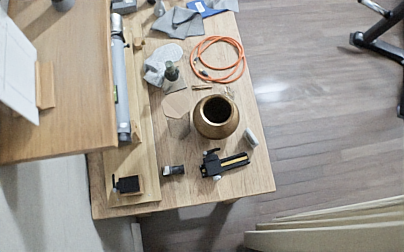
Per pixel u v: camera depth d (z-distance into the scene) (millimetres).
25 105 444
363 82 1951
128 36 1105
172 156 1009
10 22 431
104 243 1034
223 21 1166
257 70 1972
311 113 1884
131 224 1529
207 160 960
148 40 1141
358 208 690
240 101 1066
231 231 1679
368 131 1849
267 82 1947
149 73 1042
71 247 745
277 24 2082
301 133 1846
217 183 983
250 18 2096
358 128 1855
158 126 1040
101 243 1000
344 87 1939
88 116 498
